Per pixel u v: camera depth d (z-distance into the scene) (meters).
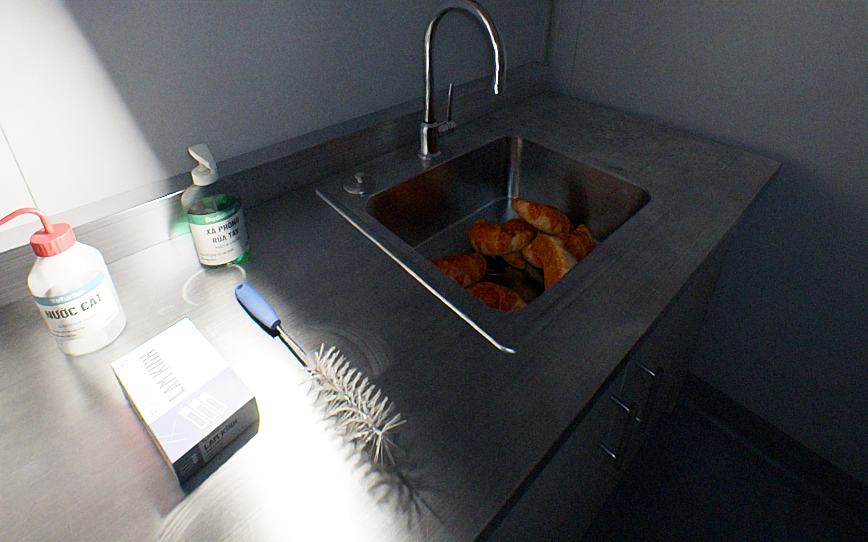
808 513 1.170
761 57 1.032
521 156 1.120
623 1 1.232
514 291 0.876
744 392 1.290
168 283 0.663
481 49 1.238
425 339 0.576
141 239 0.722
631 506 1.181
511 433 0.472
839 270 1.037
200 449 0.434
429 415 0.489
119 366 0.501
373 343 0.571
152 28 0.697
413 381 0.524
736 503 1.189
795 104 1.010
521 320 0.601
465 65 1.215
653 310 0.620
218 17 0.756
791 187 1.061
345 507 0.412
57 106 0.648
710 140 1.094
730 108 1.110
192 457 0.429
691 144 1.074
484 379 0.527
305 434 0.470
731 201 0.859
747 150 1.108
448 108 1.015
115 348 0.563
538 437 0.468
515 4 1.276
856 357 1.061
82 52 0.647
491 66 1.291
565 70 1.431
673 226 0.789
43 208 0.675
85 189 0.704
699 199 0.865
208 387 0.479
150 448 0.457
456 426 0.478
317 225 0.788
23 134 0.632
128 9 0.668
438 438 0.467
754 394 1.270
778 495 1.206
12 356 0.552
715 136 1.154
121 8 0.662
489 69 1.289
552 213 0.968
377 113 1.037
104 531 0.395
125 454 0.452
